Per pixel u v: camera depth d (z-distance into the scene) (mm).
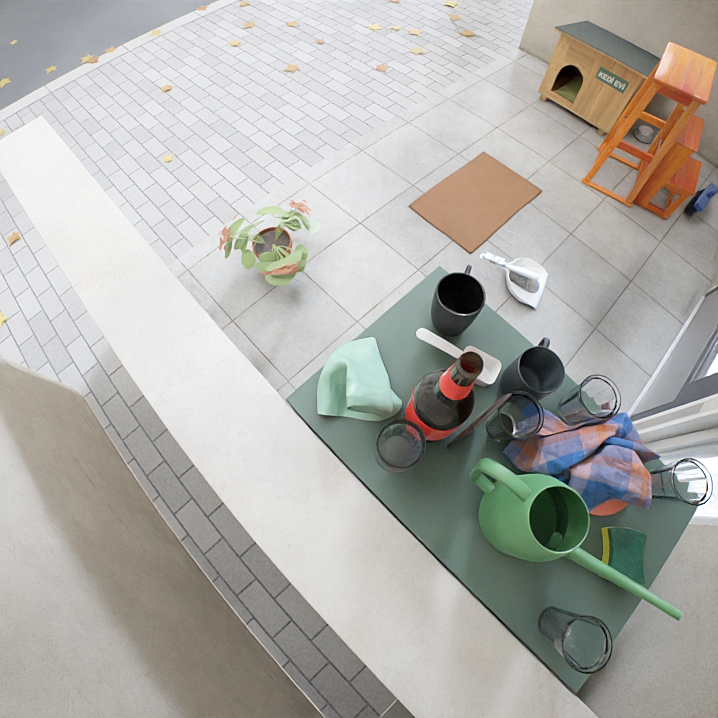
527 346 699
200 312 728
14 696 470
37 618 603
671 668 527
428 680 504
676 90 1378
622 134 1676
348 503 602
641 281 1770
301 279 1751
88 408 1495
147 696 668
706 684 462
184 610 1013
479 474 579
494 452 627
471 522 586
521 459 617
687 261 1825
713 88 1865
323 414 630
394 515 636
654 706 498
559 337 1650
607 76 1904
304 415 650
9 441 898
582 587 545
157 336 709
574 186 2001
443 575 561
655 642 591
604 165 2078
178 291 746
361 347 674
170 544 1253
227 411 657
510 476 474
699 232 1904
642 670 567
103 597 787
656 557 558
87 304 737
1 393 1011
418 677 506
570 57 1977
